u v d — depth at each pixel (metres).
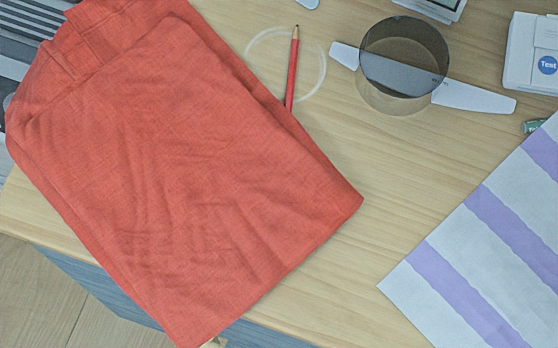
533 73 0.945
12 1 1.373
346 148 0.949
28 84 0.974
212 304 0.894
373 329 0.902
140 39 0.971
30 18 1.363
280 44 0.978
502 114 0.963
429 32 0.944
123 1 0.983
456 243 0.924
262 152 0.929
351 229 0.927
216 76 0.952
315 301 0.908
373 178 0.942
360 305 0.907
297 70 0.971
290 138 0.925
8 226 0.921
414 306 0.907
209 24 0.983
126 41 0.971
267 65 0.972
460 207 0.934
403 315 0.906
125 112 0.944
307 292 0.910
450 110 0.963
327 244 0.923
